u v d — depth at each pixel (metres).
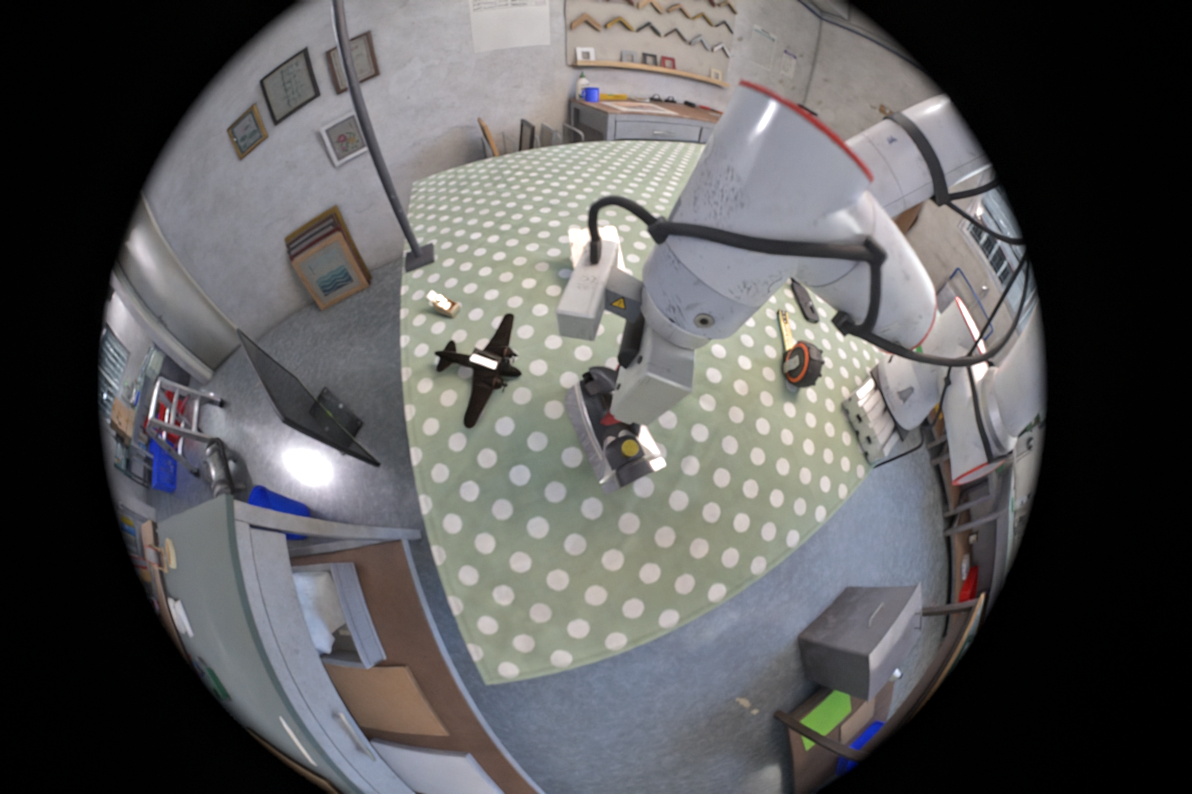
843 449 0.311
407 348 0.393
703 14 0.571
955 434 0.135
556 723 0.615
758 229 0.099
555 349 0.387
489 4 0.473
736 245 0.106
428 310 0.425
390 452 1.142
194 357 1.091
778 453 0.317
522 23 0.649
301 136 0.668
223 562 0.170
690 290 0.145
